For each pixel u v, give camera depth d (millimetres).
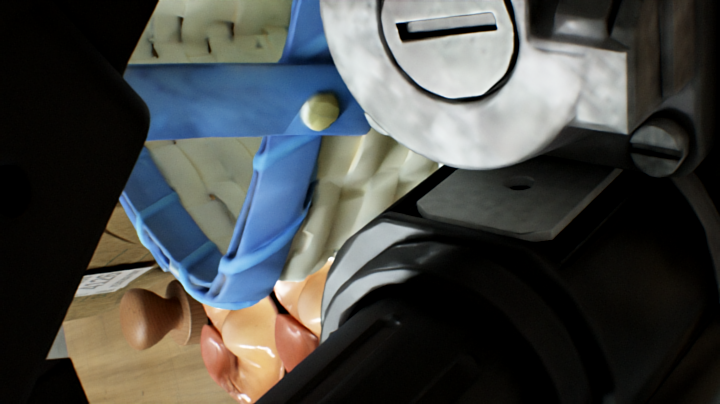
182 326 680
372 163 367
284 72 326
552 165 146
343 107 340
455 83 129
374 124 149
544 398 130
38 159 68
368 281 136
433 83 131
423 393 123
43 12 70
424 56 130
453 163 133
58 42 70
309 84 332
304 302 561
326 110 335
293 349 586
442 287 131
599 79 120
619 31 118
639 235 139
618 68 119
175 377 730
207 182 442
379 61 133
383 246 140
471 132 131
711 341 145
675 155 131
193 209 430
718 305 149
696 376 140
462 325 129
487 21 126
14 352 65
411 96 133
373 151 363
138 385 779
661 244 141
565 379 130
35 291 66
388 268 134
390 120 136
